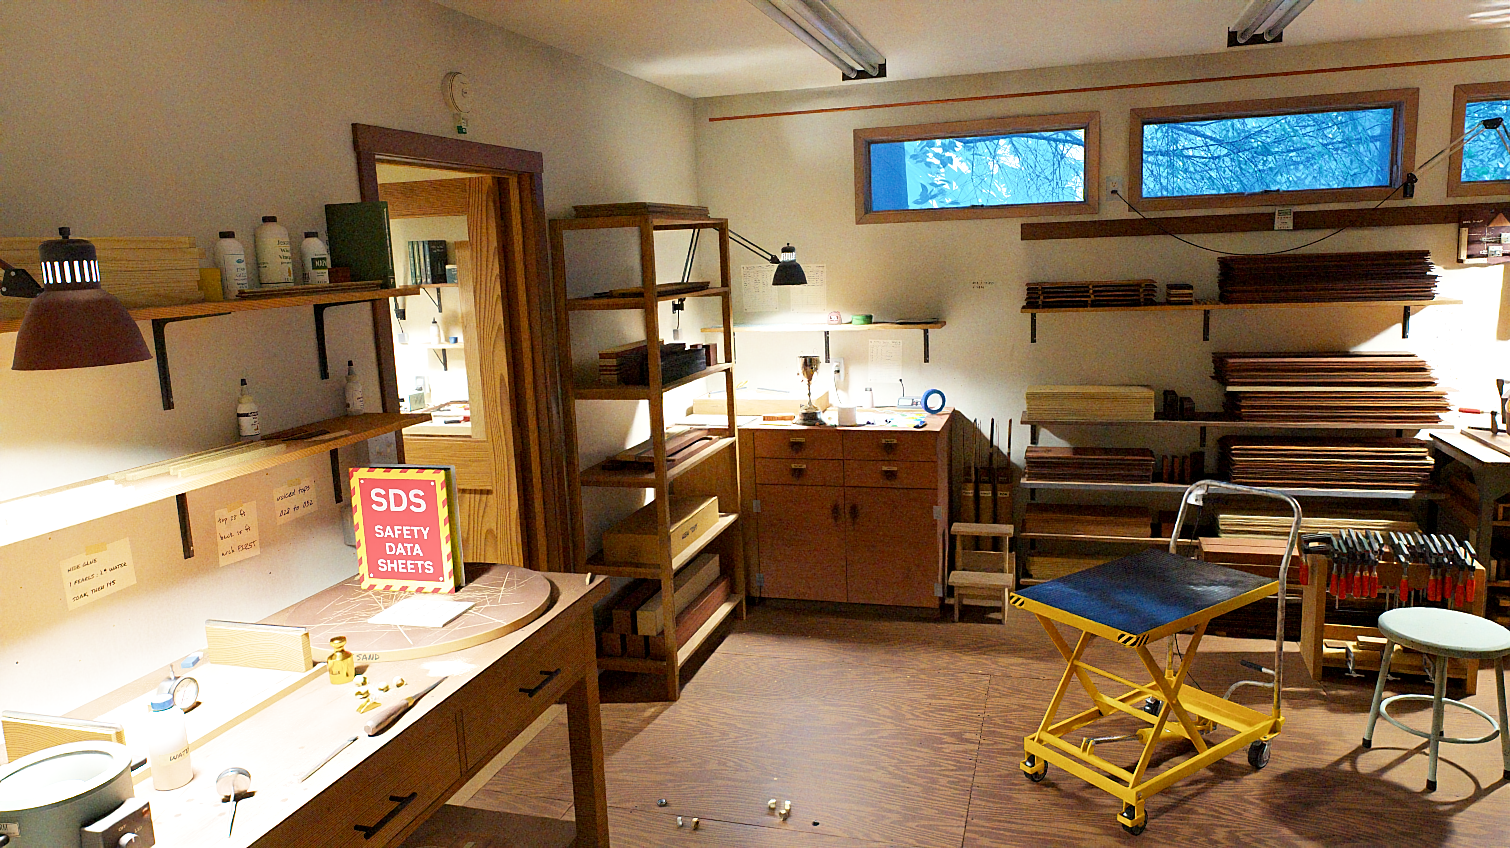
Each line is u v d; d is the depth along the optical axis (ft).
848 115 16.201
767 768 11.007
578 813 8.743
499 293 11.952
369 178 8.962
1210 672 12.946
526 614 7.451
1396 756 10.728
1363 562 12.124
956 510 16.775
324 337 8.444
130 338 4.755
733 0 10.361
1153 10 11.627
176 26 7.065
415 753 6.243
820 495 15.175
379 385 9.194
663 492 12.294
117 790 4.612
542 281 11.955
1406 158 14.072
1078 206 15.396
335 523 8.649
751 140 16.718
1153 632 9.118
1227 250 14.958
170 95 7.021
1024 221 15.705
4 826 4.342
